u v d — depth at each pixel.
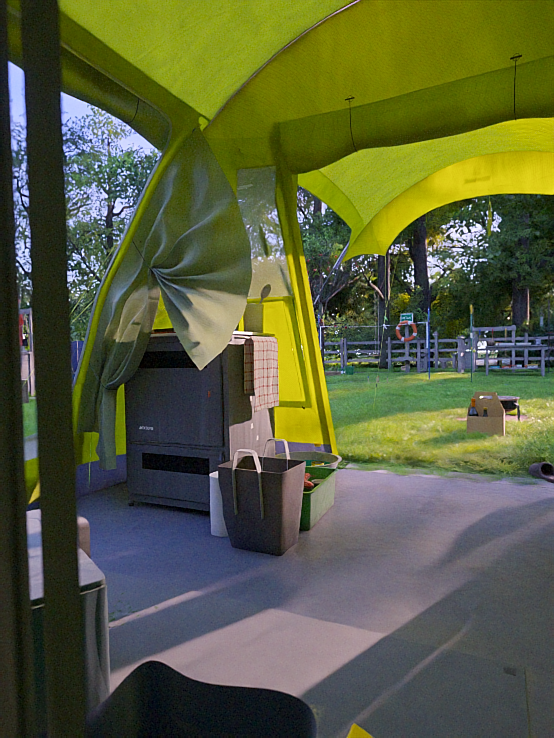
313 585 1.474
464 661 1.094
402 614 1.303
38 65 0.292
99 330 2.230
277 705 0.564
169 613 1.321
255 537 1.713
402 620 1.274
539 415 4.679
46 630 0.317
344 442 3.508
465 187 3.847
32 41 0.296
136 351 2.084
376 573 1.545
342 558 1.661
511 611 1.307
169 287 2.047
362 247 4.200
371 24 1.852
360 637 1.193
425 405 5.787
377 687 1.015
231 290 1.865
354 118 1.928
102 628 0.928
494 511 2.108
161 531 1.948
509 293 19.124
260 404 2.132
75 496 0.286
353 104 1.998
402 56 1.860
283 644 1.171
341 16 1.871
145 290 2.126
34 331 0.310
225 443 2.043
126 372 2.125
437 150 3.197
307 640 1.185
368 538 1.833
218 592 1.442
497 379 10.253
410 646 1.153
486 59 1.767
